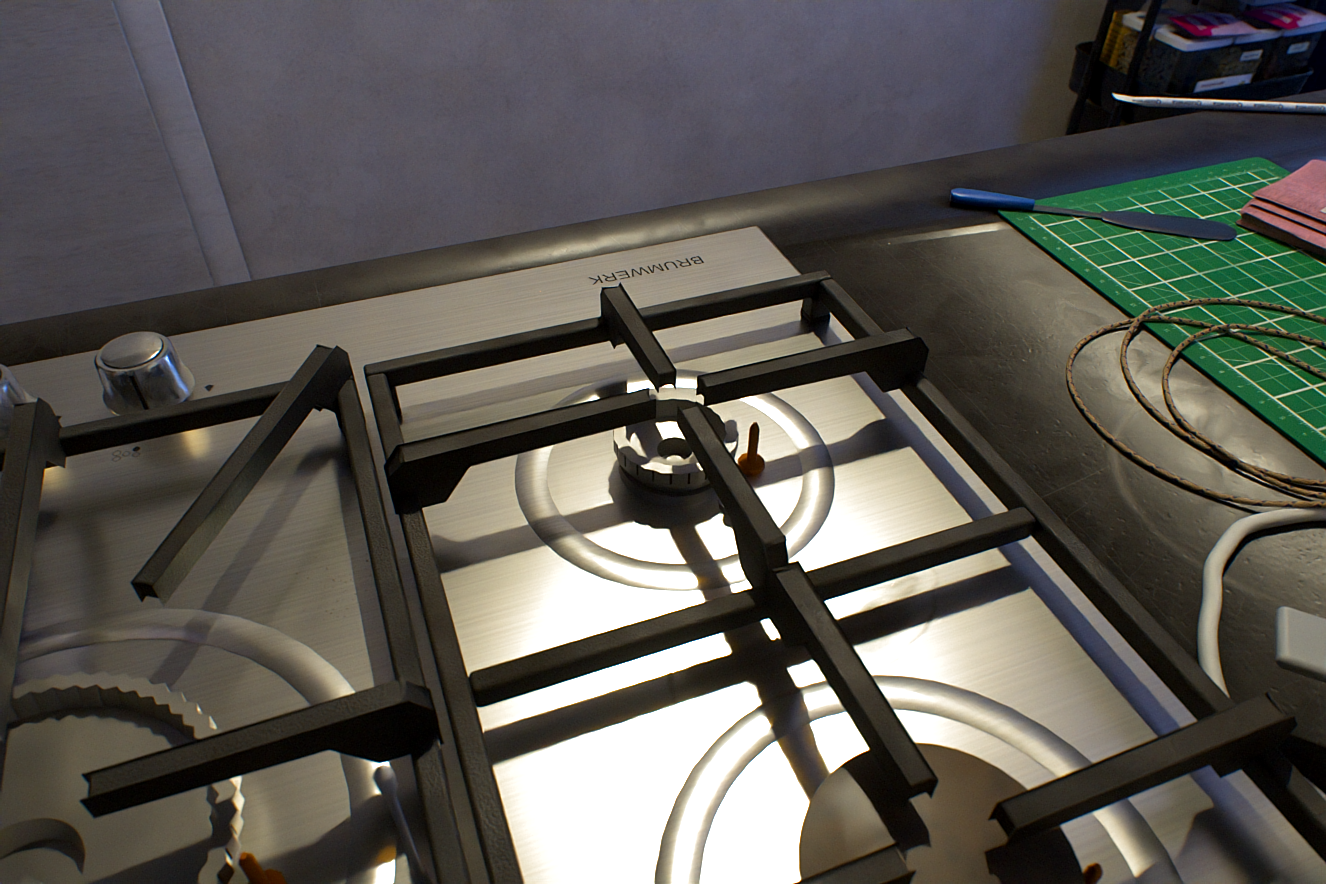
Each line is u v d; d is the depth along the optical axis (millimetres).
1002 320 515
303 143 1688
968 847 265
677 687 334
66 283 1669
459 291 518
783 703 328
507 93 1761
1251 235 579
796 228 587
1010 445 441
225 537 384
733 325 496
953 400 465
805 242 574
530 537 385
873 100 2057
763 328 494
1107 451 438
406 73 1674
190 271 1734
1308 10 1870
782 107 1988
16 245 1600
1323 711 338
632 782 307
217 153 1647
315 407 411
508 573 371
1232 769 290
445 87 1714
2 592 307
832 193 621
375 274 544
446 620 323
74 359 470
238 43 1550
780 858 289
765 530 330
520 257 559
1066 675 339
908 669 340
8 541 324
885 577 347
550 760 313
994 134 2238
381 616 355
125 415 401
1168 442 443
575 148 1880
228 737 270
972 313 520
